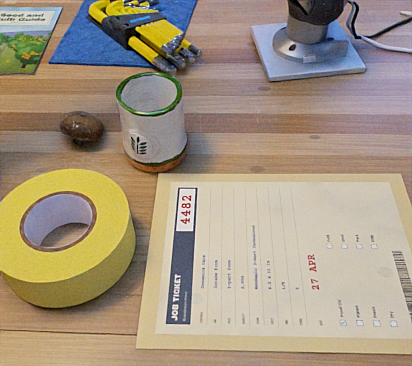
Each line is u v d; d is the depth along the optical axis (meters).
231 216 0.556
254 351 0.449
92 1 0.925
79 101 0.719
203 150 0.637
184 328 0.465
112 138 0.660
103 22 0.826
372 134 0.645
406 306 0.471
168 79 0.590
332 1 0.660
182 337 0.459
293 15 0.722
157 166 0.602
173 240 0.536
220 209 0.564
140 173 0.612
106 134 0.666
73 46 0.817
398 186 0.578
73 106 0.712
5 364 0.450
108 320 0.476
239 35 0.828
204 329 0.463
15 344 0.463
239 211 0.561
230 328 0.463
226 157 0.626
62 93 0.735
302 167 0.608
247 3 0.904
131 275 0.510
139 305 0.486
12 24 0.873
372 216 0.548
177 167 0.617
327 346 0.447
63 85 0.749
